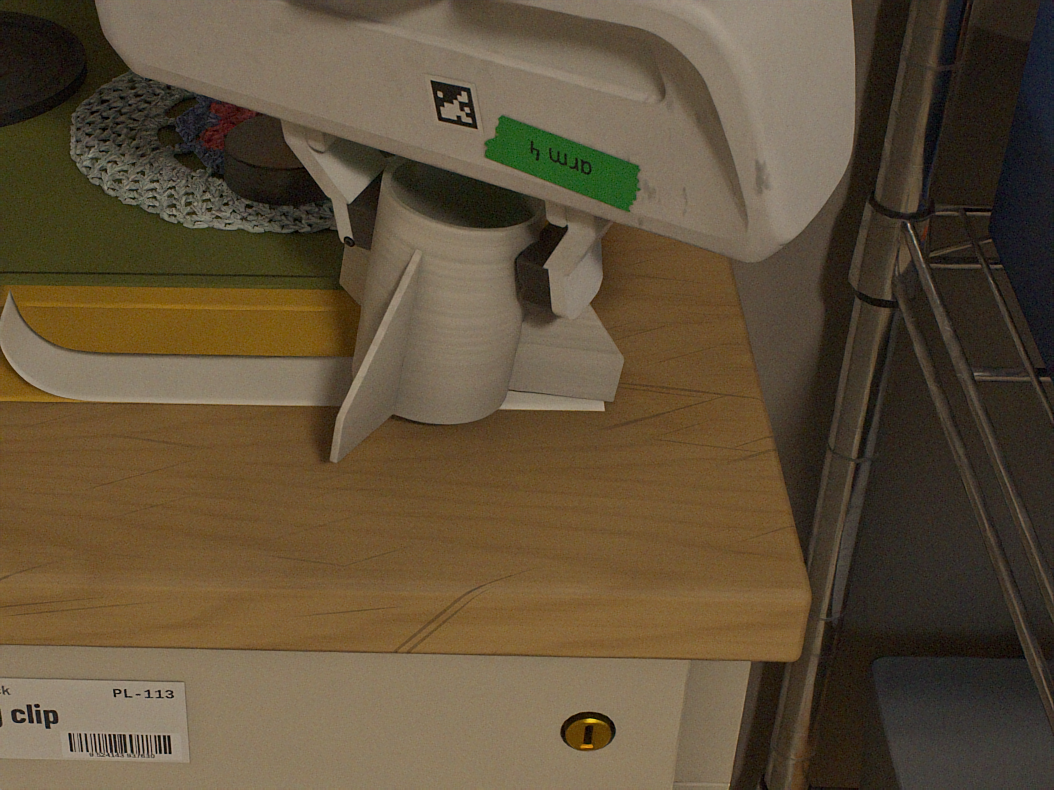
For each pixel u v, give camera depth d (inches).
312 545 19.62
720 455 20.76
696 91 16.00
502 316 20.16
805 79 16.14
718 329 22.70
